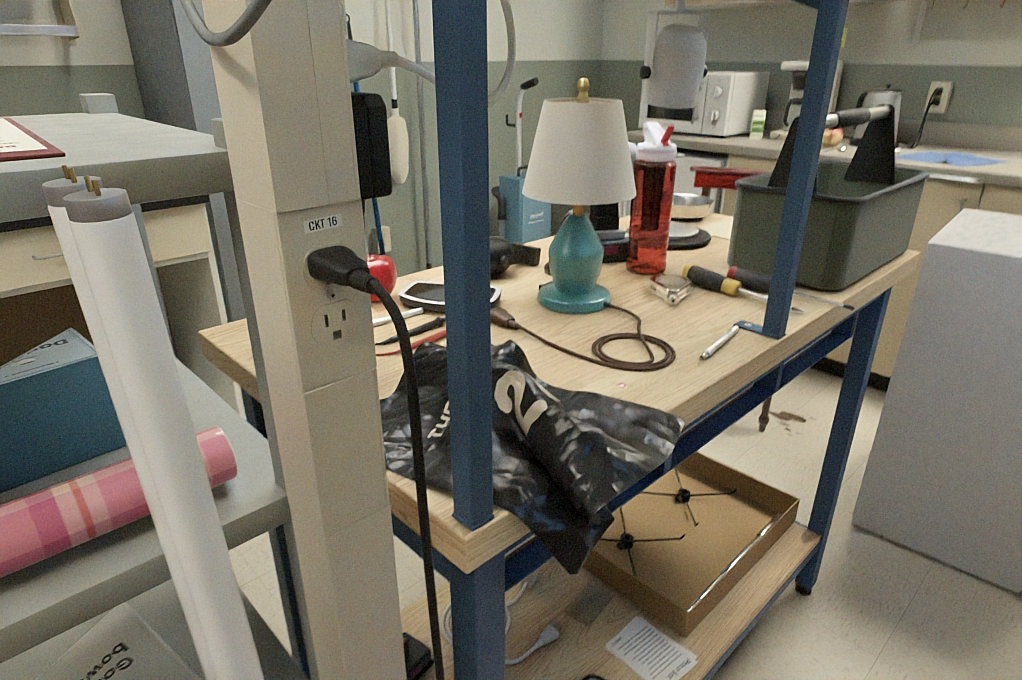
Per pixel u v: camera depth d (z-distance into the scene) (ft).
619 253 3.962
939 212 7.319
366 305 1.431
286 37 1.138
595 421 2.245
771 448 7.343
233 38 1.020
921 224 7.482
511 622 4.292
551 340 2.914
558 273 3.222
